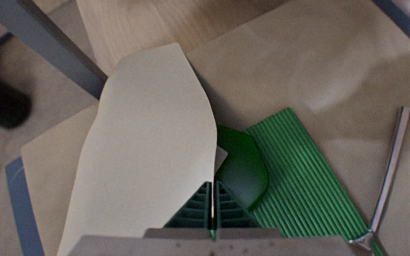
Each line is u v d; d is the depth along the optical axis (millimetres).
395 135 212
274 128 232
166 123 224
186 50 353
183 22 371
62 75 1386
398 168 209
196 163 195
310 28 270
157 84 252
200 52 276
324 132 229
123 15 394
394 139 211
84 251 74
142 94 245
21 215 252
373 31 259
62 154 255
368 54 250
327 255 74
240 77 259
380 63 245
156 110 234
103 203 196
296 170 216
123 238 81
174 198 196
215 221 133
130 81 254
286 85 250
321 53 257
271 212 207
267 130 232
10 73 1462
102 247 76
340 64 250
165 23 375
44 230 229
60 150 257
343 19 269
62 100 1324
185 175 198
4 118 1169
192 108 224
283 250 77
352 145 221
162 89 248
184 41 359
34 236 242
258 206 210
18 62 1484
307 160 218
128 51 366
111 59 365
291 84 249
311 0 283
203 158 190
